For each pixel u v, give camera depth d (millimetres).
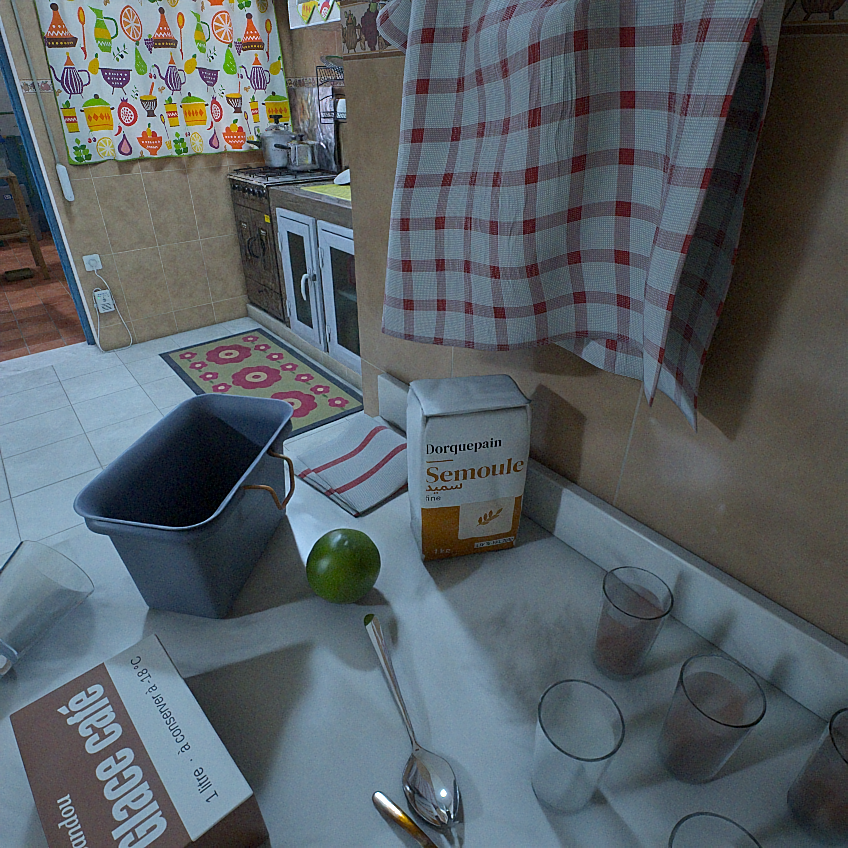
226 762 339
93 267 2925
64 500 2009
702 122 287
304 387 2778
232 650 483
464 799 380
